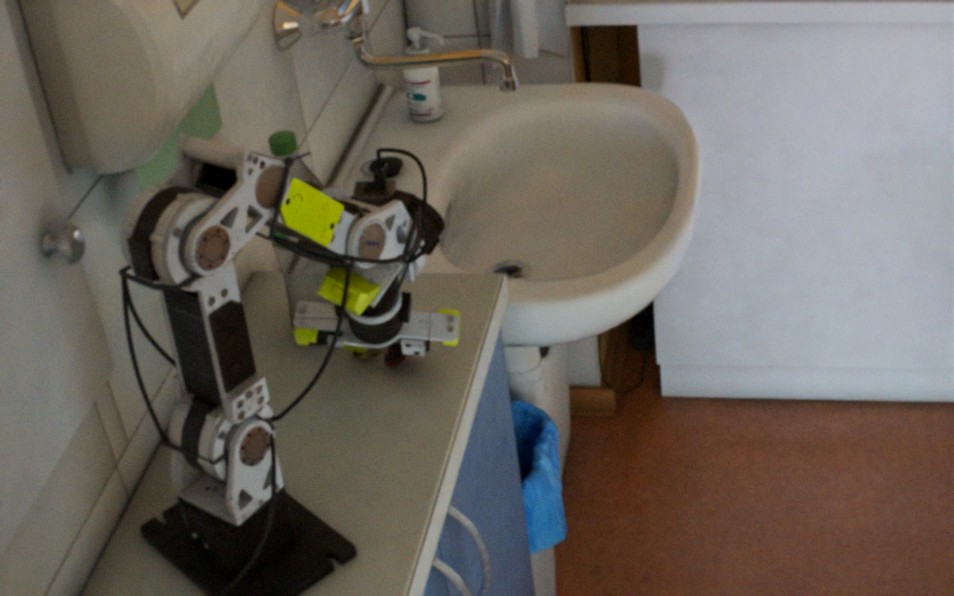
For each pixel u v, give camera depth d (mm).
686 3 2204
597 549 2427
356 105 2078
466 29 2331
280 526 1249
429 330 1401
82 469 1262
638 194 2034
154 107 1169
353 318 1353
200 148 1123
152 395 1409
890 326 2510
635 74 2986
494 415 1629
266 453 1210
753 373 2681
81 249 1165
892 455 2534
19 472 1125
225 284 1131
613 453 2632
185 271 1097
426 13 2327
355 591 1220
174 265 1078
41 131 1181
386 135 2067
